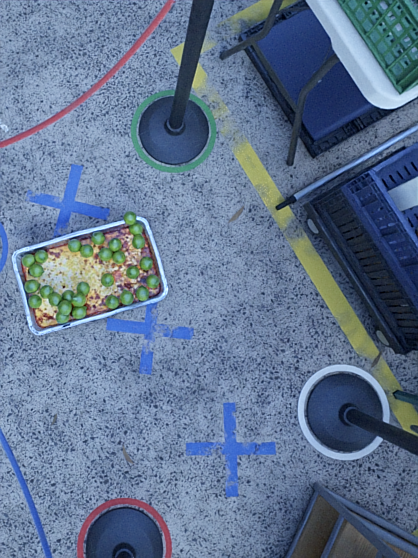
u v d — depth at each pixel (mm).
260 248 1709
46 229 1713
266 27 1406
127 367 1657
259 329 1675
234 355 1663
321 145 1723
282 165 1745
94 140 1753
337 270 1701
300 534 1553
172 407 1642
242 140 1756
